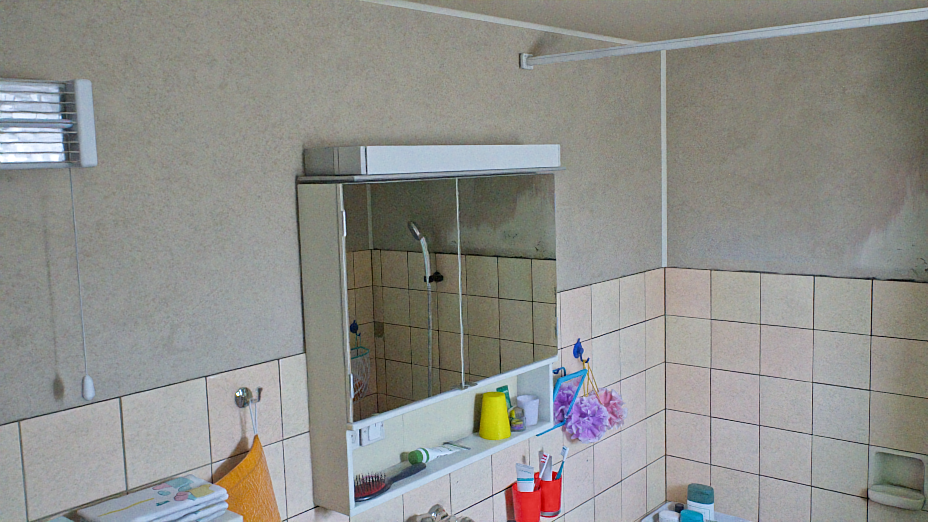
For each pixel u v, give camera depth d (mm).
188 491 1328
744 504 2620
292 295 1602
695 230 2638
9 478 1224
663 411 2753
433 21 1858
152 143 1374
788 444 2513
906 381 2287
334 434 1594
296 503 1625
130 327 1360
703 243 2626
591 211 2380
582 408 2256
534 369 2092
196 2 1421
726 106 2535
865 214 2316
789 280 2461
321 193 1548
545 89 2186
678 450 2747
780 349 2499
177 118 1405
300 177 1582
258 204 1534
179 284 1422
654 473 2726
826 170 2370
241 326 1519
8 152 1100
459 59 1929
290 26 1569
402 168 1577
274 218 1562
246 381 1526
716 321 2618
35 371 1251
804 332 2449
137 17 1344
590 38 2335
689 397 2703
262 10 1521
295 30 1578
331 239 1543
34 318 1246
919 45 2191
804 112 2392
